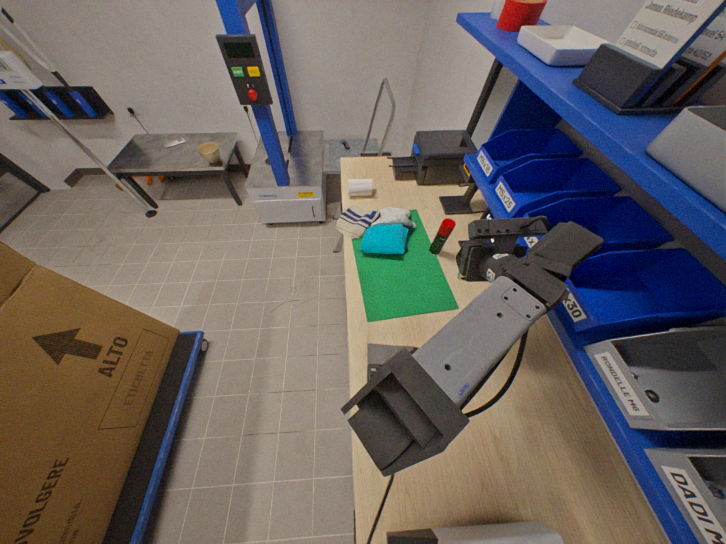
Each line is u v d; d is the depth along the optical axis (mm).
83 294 911
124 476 1043
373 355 628
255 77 1148
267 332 1587
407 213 831
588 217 525
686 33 301
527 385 606
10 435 706
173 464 1209
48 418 793
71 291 872
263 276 1830
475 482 503
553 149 642
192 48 1714
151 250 1964
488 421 563
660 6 324
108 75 1821
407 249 828
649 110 360
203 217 2178
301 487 1162
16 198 2160
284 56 1778
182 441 1261
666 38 319
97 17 1564
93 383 933
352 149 2008
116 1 1510
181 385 1260
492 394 595
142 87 1895
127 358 1078
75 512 859
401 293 748
